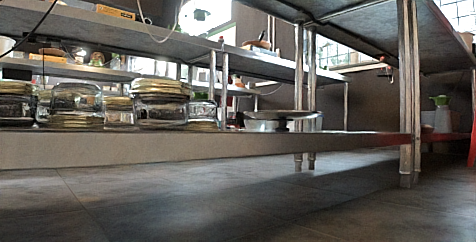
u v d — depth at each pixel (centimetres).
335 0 116.6
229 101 502.6
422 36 154.6
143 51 201.1
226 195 84.3
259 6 125.0
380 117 297.8
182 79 334.2
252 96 457.5
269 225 58.5
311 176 121.4
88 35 164.4
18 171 110.6
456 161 179.6
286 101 401.0
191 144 38.2
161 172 125.0
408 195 85.1
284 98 404.1
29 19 134.2
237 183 103.1
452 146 242.6
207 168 140.1
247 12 474.2
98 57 1037.9
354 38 165.2
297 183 105.0
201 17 195.2
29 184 87.7
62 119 40.3
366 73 311.3
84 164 29.3
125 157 32.3
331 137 61.3
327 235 52.9
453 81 243.7
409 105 96.6
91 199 74.5
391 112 288.8
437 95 254.5
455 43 162.2
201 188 93.5
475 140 150.3
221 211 67.9
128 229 53.7
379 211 68.5
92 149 29.9
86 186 90.5
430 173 129.2
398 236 51.3
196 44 177.9
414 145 103.7
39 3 120.0
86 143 29.5
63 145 28.0
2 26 140.8
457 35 150.6
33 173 108.4
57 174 109.5
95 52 1045.2
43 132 26.8
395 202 77.0
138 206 70.2
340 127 334.4
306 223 60.0
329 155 223.8
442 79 251.2
